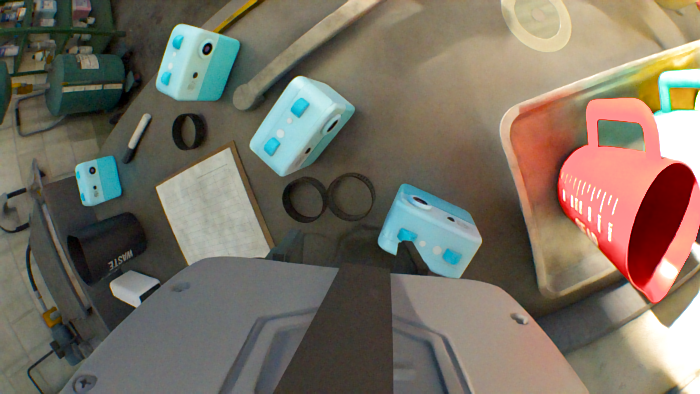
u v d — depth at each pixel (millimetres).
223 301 54
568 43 226
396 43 292
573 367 236
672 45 143
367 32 296
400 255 140
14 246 769
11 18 546
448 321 54
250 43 338
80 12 1207
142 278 546
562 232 294
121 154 479
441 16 266
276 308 54
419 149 324
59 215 566
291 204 392
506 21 244
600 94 227
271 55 336
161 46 1366
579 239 288
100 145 1517
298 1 303
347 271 73
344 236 385
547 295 293
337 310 50
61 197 585
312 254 409
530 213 274
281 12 313
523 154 285
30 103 956
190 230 464
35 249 661
